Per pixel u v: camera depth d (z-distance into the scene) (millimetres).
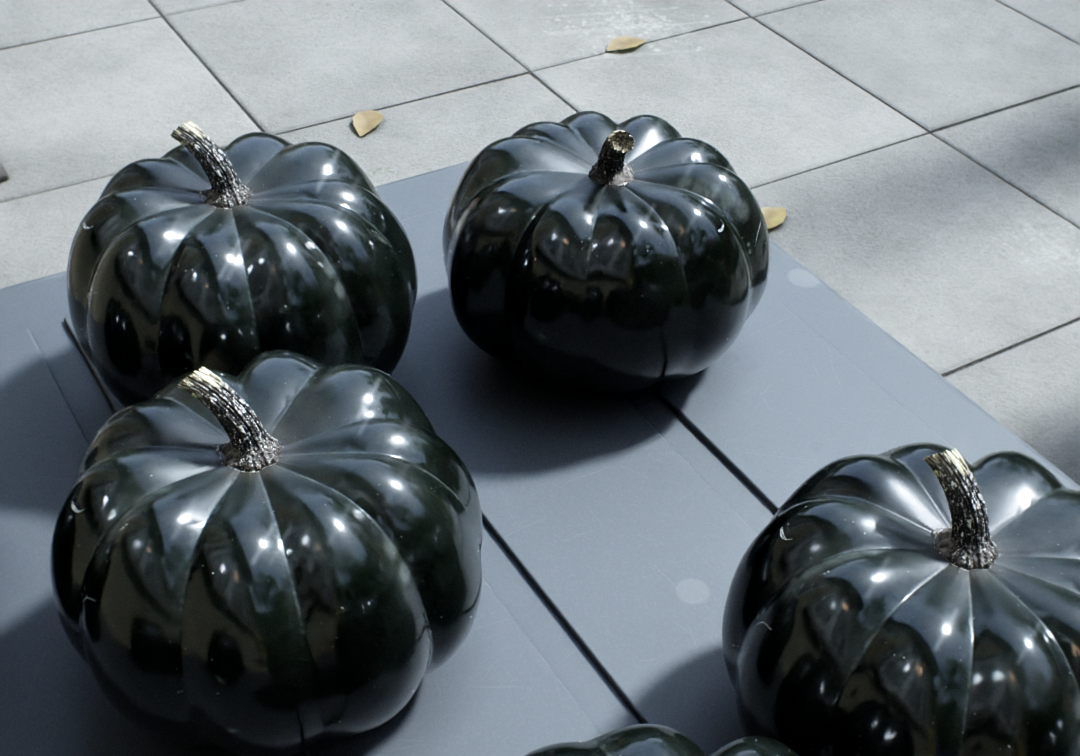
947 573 338
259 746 348
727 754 295
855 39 2090
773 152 1822
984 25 2147
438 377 508
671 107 1904
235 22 2046
